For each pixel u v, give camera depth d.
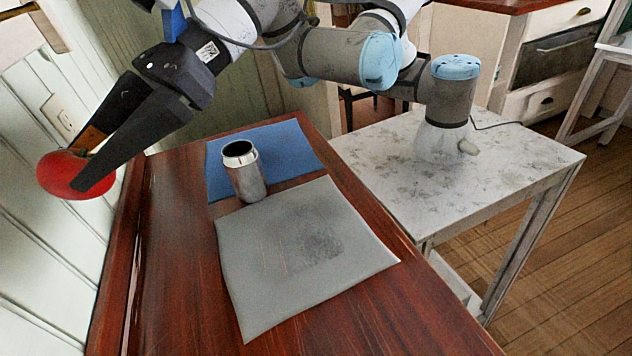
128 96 0.307
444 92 0.559
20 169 0.346
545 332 1.127
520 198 0.586
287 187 0.586
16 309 0.280
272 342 0.363
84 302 0.372
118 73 0.824
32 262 0.316
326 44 0.334
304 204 0.541
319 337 0.361
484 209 0.539
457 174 0.609
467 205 0.542
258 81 1.720
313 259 0.448
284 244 0.476
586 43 1.756
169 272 0.463
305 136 0.726
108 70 0.752
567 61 1.782
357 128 2.437
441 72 0.543
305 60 0.358
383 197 0.584
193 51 0.282
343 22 5.274
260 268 0.447
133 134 0.249
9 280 0.283
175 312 0.409
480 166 0.619
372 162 0.675
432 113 0.604
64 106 0.479
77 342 0.339
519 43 1.570
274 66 1.683
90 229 0.440
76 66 0.585
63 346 0.317
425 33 1.952
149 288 0.445
